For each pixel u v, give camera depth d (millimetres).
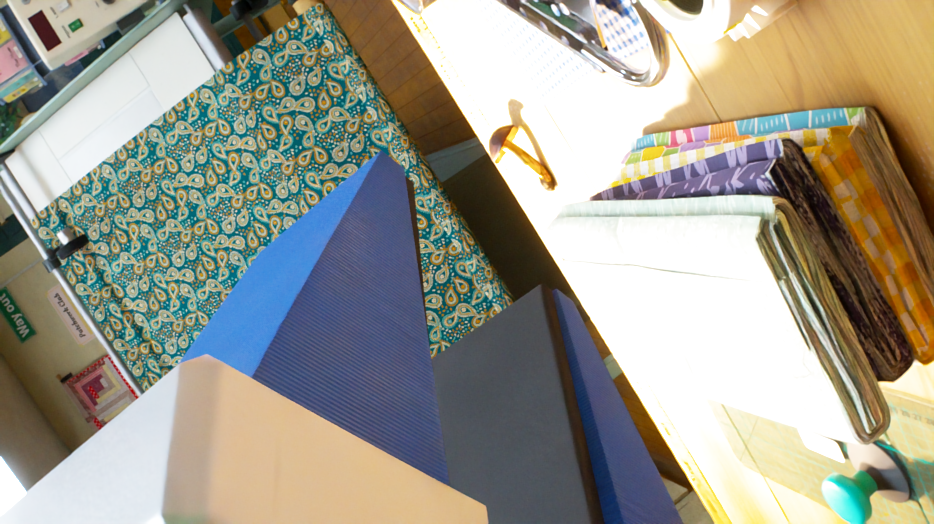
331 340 62
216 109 2086
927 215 411
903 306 402
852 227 394
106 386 5662
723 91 498
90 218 2266
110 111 2154
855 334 383
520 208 2877
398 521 51
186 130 2122
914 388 500
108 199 2235
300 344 59
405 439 62
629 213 489
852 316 388
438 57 847
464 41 773
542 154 777
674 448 934
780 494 763
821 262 384
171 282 2269
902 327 403
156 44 2069
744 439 762
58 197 2269
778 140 382
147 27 2007
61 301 5646
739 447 782
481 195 2843
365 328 67
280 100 2041
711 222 399
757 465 773
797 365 397
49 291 5625
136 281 2294
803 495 722
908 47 361
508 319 102
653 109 576
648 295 497
